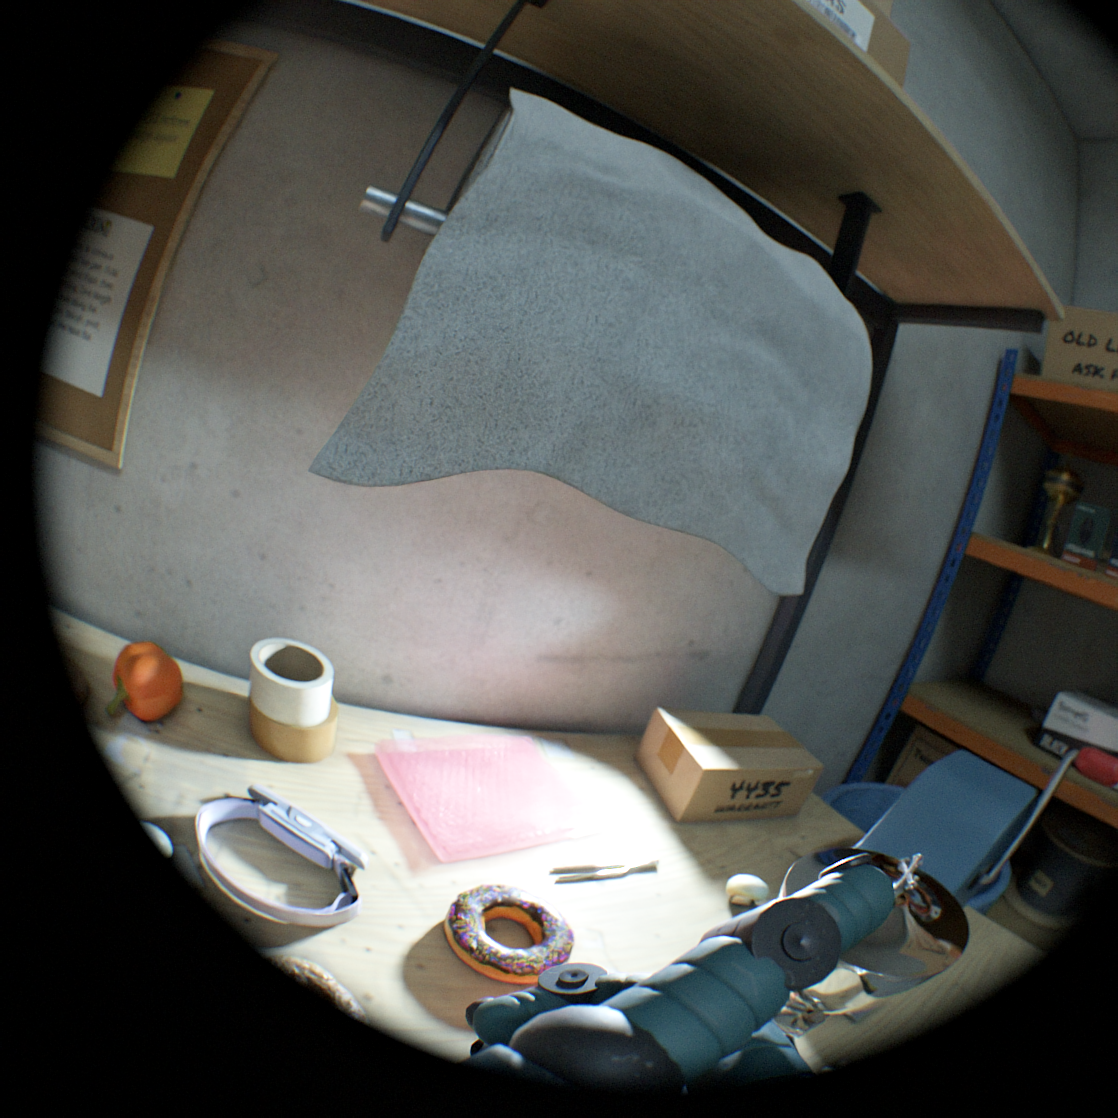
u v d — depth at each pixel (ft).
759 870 1.700
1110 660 3.461
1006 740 2.893
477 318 0.905
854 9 1.201
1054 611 4.111
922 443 3.363
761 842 1.902
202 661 1.552
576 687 2.433
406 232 1.713
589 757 2.235
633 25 1.288
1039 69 3.794
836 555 3.125
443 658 2.091
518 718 2.315
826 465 1.391
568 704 2.430
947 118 3.034
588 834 1.683
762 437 1.255
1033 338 4.079
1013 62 3.526
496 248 0.945
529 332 0.943
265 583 1.675
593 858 1.553
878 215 1.964
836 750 3.674
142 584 1.385
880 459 3.160
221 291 1.409
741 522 1.239
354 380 1.738
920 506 3.489
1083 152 4.413
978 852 1.105
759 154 1.865
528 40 1.461
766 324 1.303
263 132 1.327
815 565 2.828
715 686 2.864
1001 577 4.538
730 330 1.249
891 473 3.244
